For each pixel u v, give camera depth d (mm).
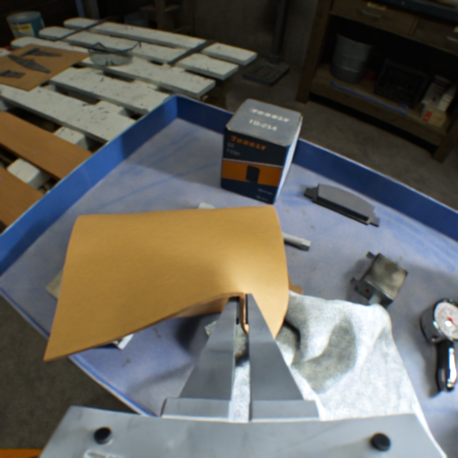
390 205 438
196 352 301
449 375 274
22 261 347
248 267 257
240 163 391
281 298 251
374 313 276
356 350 266
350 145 1931
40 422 886
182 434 85
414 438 78
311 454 77
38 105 704
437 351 309
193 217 325
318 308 273
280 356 139
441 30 1397
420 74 1732
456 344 314
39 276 337
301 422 88
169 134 513
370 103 1933
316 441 81
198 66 855
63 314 249
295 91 2326
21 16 1276
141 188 433
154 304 212
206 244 282
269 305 236
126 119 667
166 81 787
